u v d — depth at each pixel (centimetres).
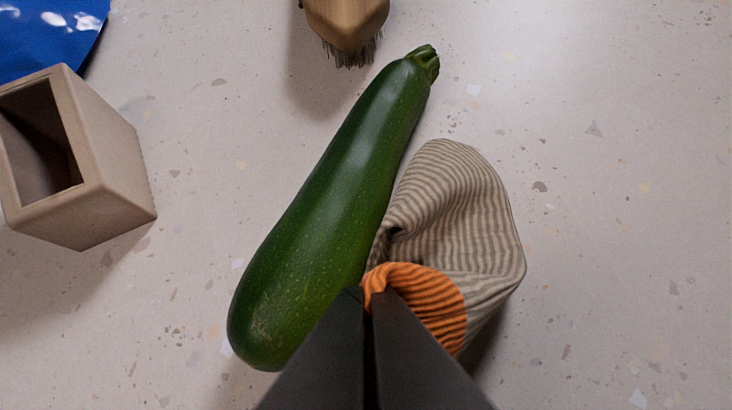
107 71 28.4
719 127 22.8
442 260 20.0
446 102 25.0
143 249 22.6
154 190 24.1
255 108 26.0
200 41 28.9
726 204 21.0
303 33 28.4
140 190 22.6
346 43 23.6
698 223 20.7
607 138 23.1
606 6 27.2
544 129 23.7
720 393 17.6
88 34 27.4
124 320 21.0
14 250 23.2
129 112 26.7
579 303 19.6
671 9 26.6
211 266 21.8
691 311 19.0
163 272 21.9
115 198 20.0
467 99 25.0
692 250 20.2
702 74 24.4
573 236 20.9
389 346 7.5
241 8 29.9
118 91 27.5
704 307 19.0
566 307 19.5
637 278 19.8
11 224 18.7
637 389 17.9
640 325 18.9
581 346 18.8
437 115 24.7
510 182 22.5
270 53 27.9
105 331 20.8
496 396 18.2
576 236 20.9
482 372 18.7
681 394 17.7
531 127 23.8
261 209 23.0
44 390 19.9
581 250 20.6
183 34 29.3
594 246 20.6
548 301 19.7
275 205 23.0
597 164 22.5
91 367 20.2
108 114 22.9
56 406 19.5
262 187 23.6
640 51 25.4
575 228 21.1
